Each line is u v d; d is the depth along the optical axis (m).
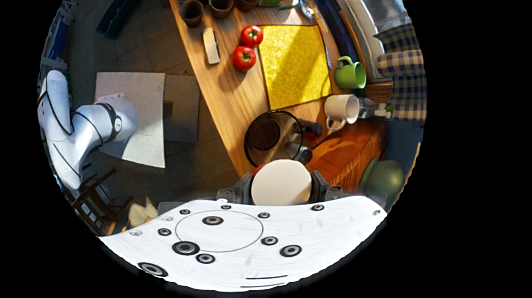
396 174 0.106
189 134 1.003
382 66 0.191
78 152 0.142
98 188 0.832
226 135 0.354
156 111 0.443
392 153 0.242
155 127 0.442
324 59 0.396
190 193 1.007
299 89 0.381
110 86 0.413
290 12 0.385
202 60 0.347
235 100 0.358
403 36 0.113
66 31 0.615
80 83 0.842
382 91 0.289
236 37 0.359
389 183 0.116
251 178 0.114
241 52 0.315
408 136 0.150
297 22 0.388
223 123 0.353
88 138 0.188
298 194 0.087
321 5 0.389
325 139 0.460
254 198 0.097
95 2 0.825
